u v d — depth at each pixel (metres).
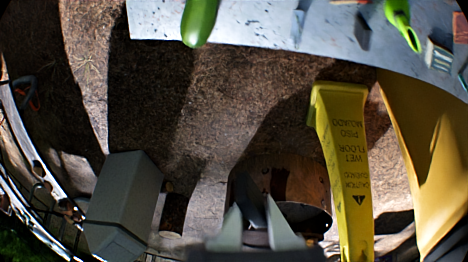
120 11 1.163
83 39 1.283
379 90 1.376
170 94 1.552
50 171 1.577
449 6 0.271
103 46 1.322
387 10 0.326
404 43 0.383
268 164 1.814
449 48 0.342
